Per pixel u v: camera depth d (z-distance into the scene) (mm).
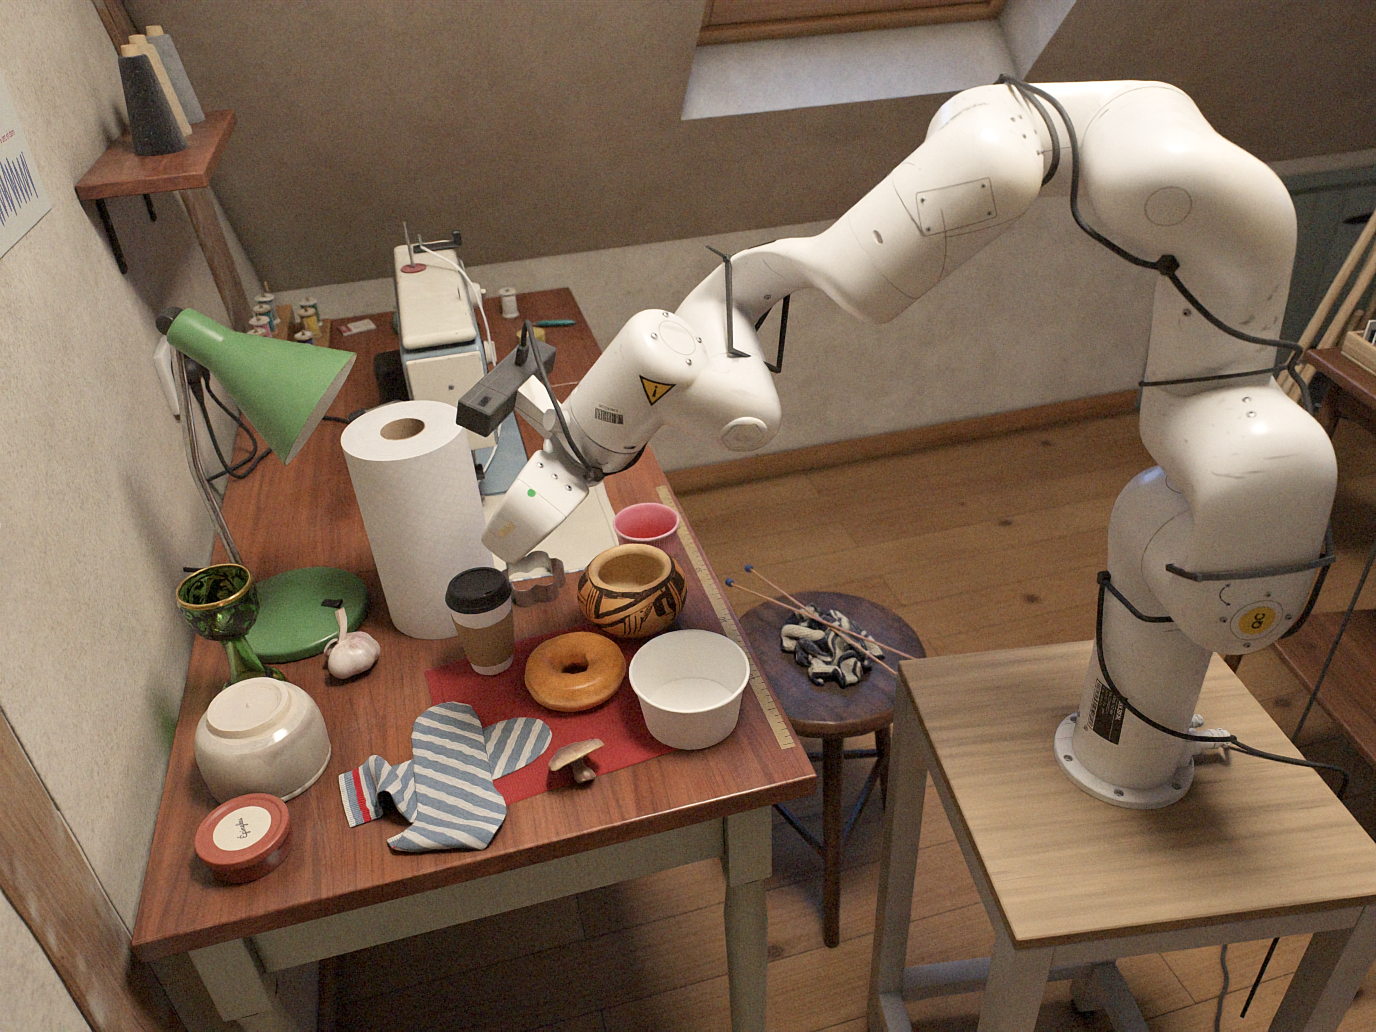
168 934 824
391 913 936
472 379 1196
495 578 1030
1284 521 694
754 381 819
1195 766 975
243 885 860
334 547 1281
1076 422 3014
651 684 1019
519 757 965
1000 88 750
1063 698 1058
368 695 1050
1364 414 1374
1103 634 896
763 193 2300
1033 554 2472
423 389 1186
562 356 1741
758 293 861
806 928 1647
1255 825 914
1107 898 858
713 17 1968
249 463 1473
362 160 1866
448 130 1841
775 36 2043
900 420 2861
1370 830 1759
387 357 1496
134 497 1110
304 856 882
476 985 1588
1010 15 2104
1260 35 2149
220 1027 1067
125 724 963
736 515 2673
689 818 918
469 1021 1539
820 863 1750
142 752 993
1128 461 2816
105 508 1017
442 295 1273
